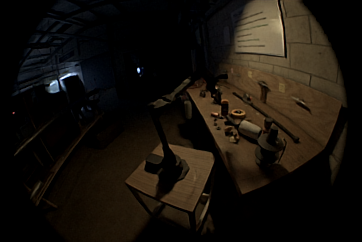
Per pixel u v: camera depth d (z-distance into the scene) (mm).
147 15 7368
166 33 4512
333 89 352
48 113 2377
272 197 831
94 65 8428
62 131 2940
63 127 3014
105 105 5088
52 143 2404
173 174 740
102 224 927
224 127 875
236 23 1268
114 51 8424
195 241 797
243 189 433
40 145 2198
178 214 1105
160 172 780
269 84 1016
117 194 1358
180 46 4821
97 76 8828
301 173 602
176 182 707
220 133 820
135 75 6974
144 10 6967
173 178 726
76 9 3935
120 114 3848
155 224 1003
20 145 757
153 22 7782
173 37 4629
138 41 4562
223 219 966
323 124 448
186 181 705
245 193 417
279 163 487
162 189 668
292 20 491
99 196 1297
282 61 788
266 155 475
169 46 4787
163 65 5118
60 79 8334
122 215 1083
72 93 3787
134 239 822
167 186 685
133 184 708
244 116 956
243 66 1486
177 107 3738
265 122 647
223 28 1687
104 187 1448
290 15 483
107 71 8801
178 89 647
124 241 784
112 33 7735
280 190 859
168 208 1183
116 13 6551
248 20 1013
